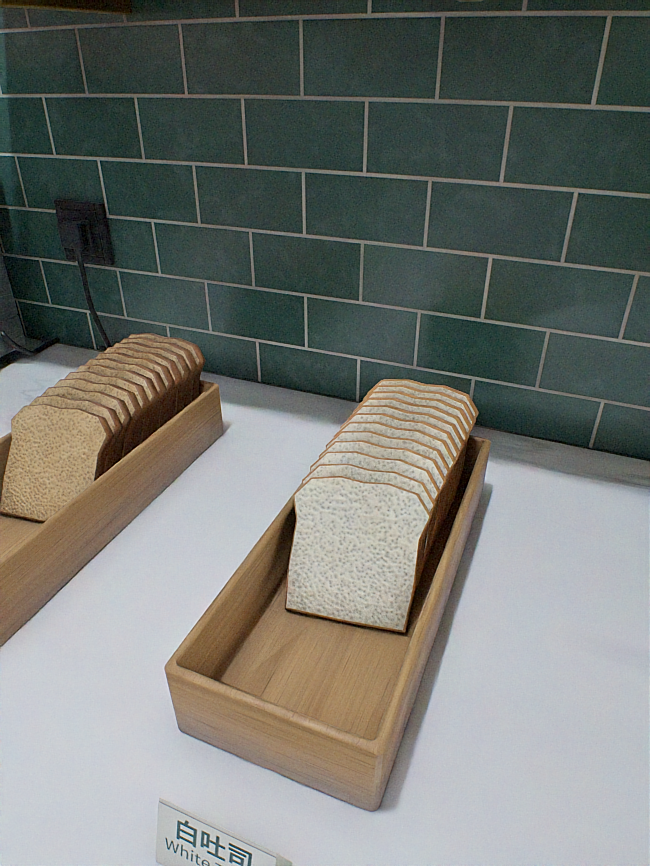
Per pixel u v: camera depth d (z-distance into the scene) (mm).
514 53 560
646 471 686
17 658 473
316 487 503
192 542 588
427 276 702
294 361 834
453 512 614
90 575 550
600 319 650
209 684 375
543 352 693
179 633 495
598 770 397
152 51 693
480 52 571
